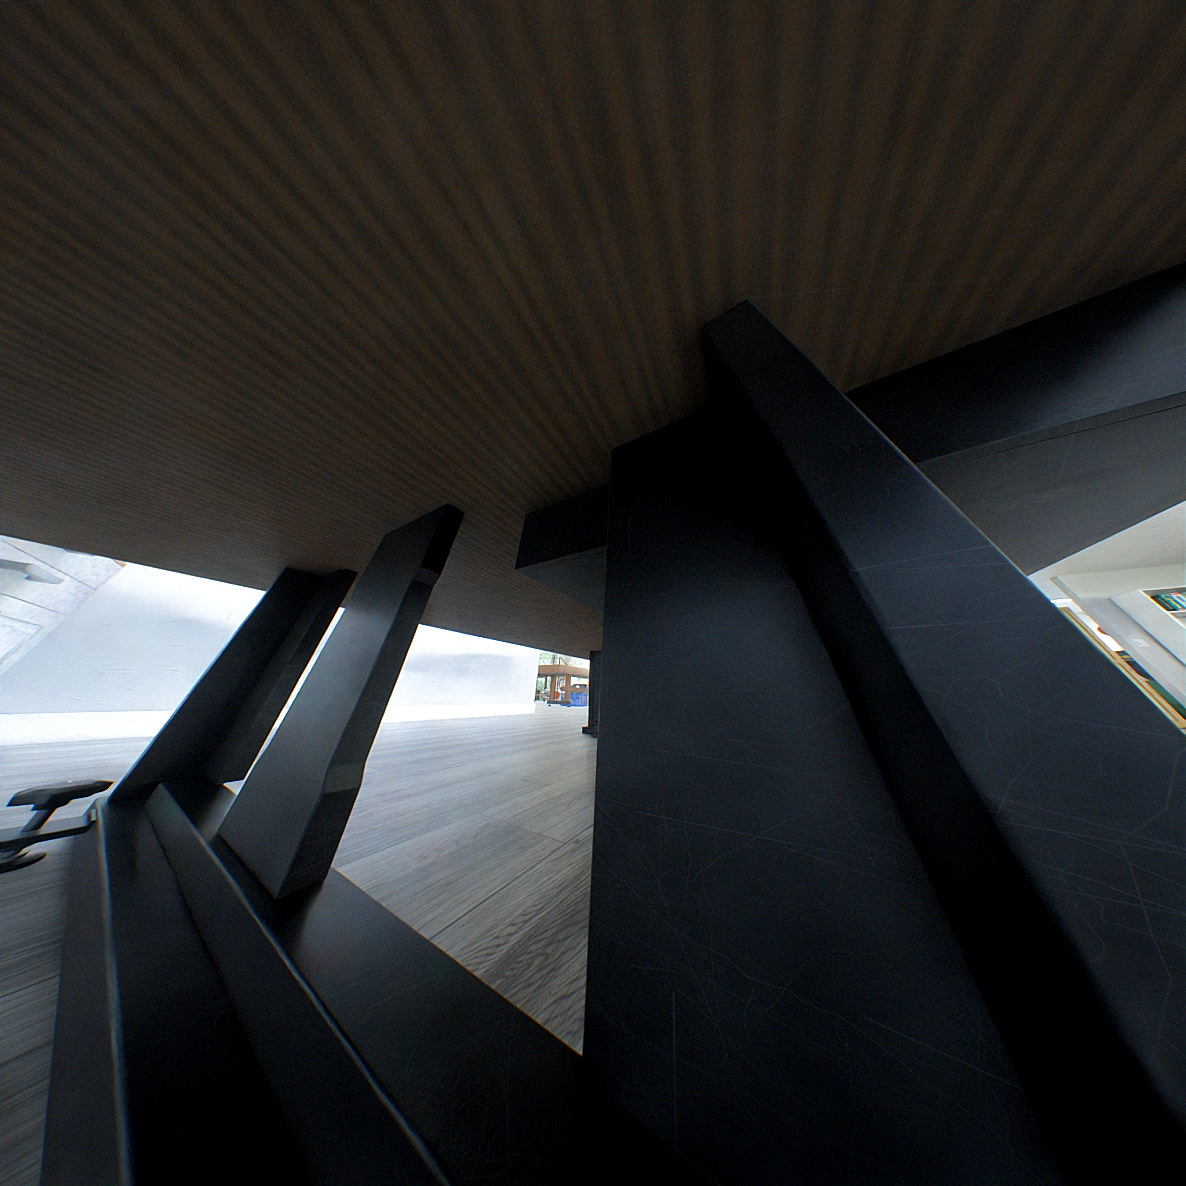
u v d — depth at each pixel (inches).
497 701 97.67
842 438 3.92
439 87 4.72
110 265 6.83
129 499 15.50
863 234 6.11
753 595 5.89
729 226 6.05
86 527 18.40
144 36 4.41
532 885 11.60
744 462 7.76
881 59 4.44
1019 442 6.48
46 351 8.64
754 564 6.20
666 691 5.83
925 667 2.47
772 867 3.97
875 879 3.50
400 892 11.02
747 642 5.52
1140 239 6.09
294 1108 4.17
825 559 3.73
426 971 5.36
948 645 2.46
